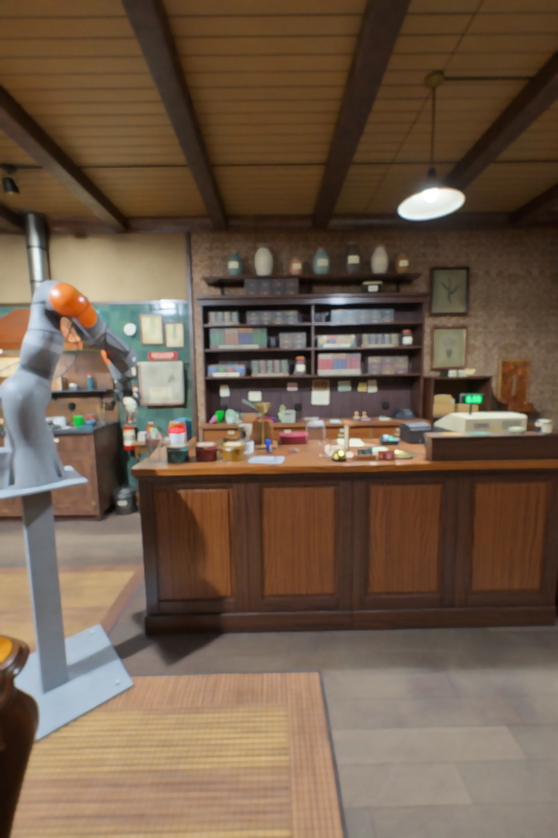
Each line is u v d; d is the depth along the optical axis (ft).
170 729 4.551
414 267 12.077
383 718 4.666
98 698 4.963
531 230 11.986
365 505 6.044
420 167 9.019
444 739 4.385
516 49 5.744
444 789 3.861
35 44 5.515
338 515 6.089
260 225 11.784
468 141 8.030
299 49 5.681
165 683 5.234
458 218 11.756
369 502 6.076
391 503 6.054
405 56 5.836
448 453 5.953
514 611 6.249
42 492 4.845
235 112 7.019
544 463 5.871
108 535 10.189
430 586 6.238
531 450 5.961
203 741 4.395
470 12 5.143
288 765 4.109
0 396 4.459
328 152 8.350
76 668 5.481
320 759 4.167
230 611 6.246
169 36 5.208
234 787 3.900
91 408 12.463
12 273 11.976
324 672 5.397
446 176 9.437
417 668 5.441
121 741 4.412
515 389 12.524
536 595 6.270
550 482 6.046
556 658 5.584
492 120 7.368
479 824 3.560
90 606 7.021
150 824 3.590
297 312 12.138
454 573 6.204
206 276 11.266
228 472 5.835
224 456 6.209
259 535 6.087
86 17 5.120
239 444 6.264
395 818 3.619
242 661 5.631
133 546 9.504
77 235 11.856
